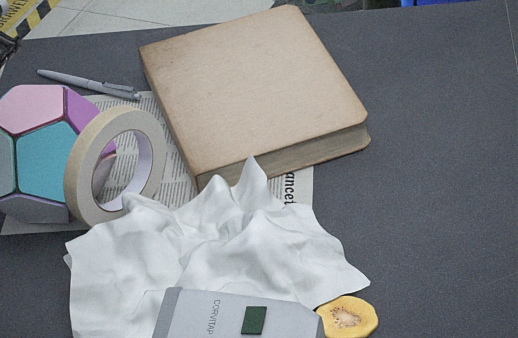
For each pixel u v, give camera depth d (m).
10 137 1.115
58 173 1.125
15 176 1.117
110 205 1.159
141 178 1.176
